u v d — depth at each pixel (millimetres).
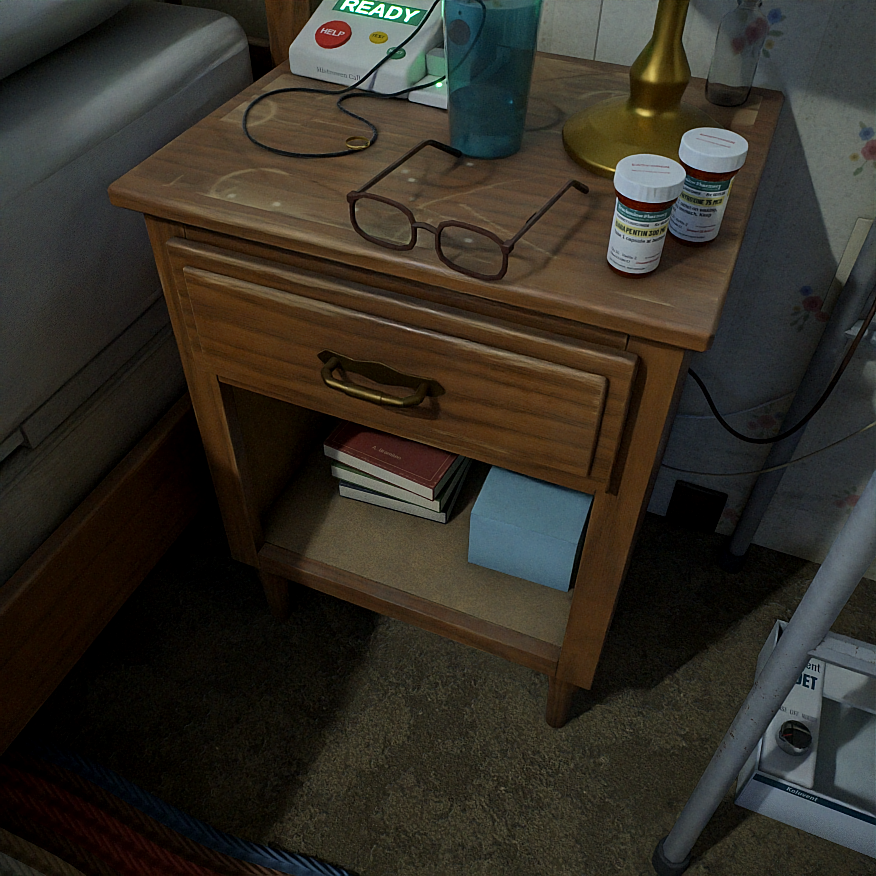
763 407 1034
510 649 880
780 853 896
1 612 713
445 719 999
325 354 662
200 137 699
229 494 896
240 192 636
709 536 1199
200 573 1143
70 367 758
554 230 603
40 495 759
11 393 698
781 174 845
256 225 609
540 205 627
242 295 657
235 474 866
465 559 954
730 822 918
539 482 924
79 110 704
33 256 678
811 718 917
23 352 696
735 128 723
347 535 977
